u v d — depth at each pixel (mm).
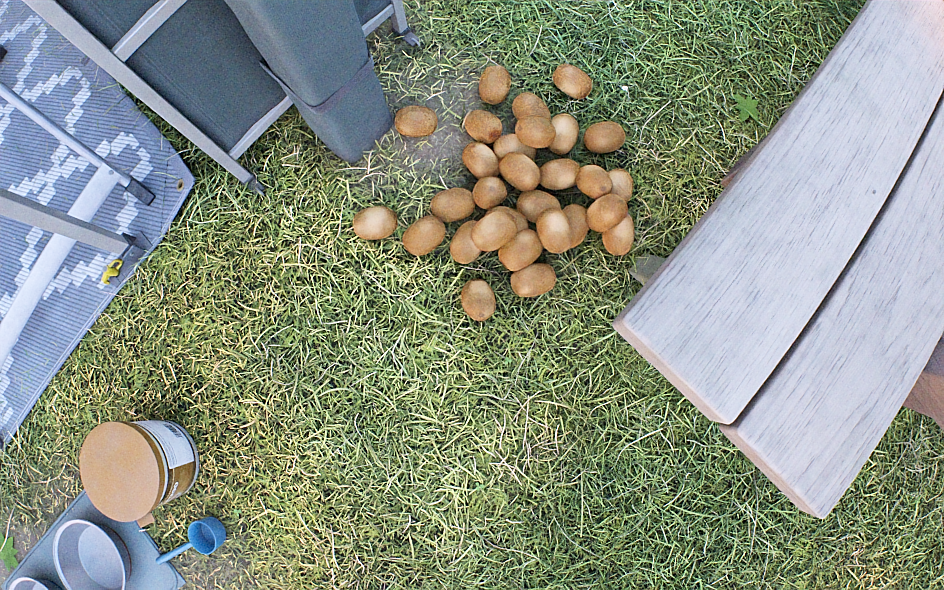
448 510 793
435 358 823
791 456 372
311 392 819
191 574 780
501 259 789
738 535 778
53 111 890
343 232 850
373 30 898
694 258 392
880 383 377
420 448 806
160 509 795
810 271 390
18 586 730
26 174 873
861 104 409
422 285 838
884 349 381
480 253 843
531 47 889
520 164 784
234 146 771
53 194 867
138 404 818
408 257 844
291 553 786
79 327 833
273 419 805
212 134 709
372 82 710
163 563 779
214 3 528
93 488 666
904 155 402
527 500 793
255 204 859
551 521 787
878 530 764
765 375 380
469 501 794
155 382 823
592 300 825
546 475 795
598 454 776
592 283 835
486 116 817
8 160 878
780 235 394
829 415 375
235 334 832
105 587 768
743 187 399
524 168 785
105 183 783
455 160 862
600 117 870
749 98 870
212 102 660
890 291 387
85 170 871
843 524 770
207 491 799
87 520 788
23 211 558
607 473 793
